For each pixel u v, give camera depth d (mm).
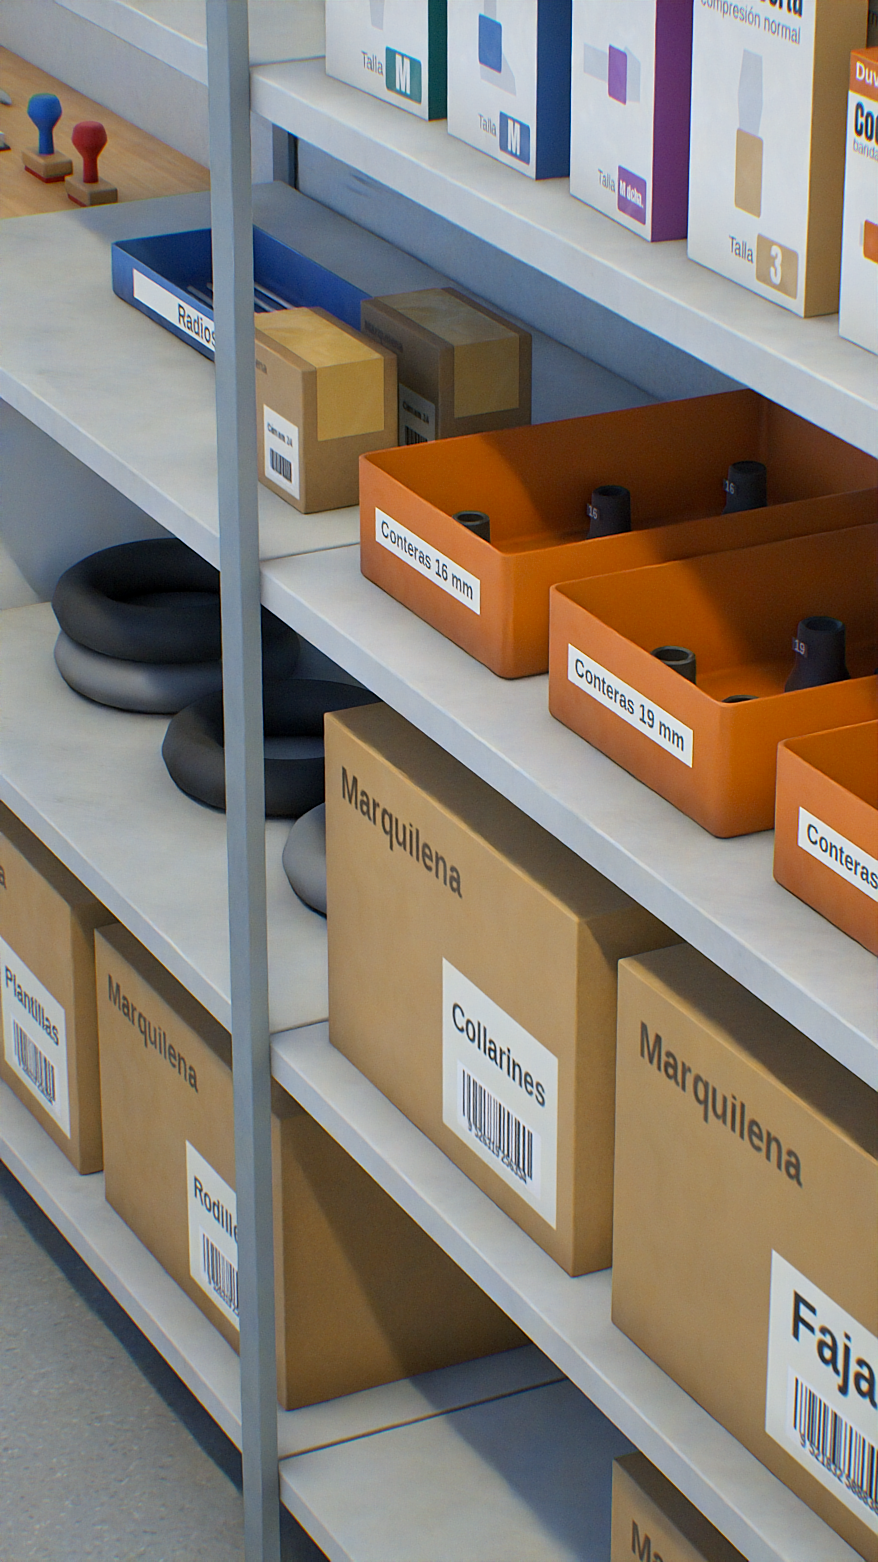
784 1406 2185
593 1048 2343
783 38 1929
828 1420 2144
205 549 2615
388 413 2625
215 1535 2951
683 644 2349
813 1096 2111
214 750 3013
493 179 2190
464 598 2391
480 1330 2937
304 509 2624
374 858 2549
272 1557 2840
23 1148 3235
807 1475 2177
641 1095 2265
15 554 3412
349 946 2614
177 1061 2949
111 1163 3127
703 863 2140
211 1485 3010
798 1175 2121
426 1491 2792
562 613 2279
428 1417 2882
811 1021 2004
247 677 2561
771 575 2360
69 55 3768
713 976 2238
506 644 2359
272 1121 2798
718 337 1959
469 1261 2446
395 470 2510
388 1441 2849
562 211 2133
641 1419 2268
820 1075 2132
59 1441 3064
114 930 3057
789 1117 2117
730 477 2560
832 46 1910
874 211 1885
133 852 2950
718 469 2623
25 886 3186
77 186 3386
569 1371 2344
